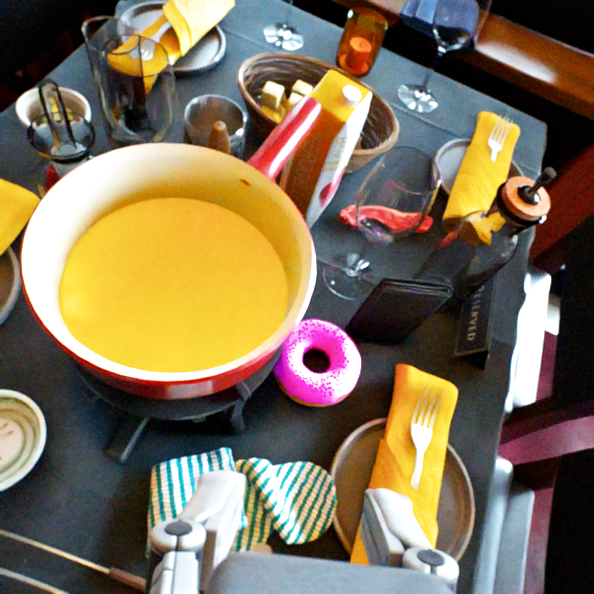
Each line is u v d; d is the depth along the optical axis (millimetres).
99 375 324
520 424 898
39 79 1447
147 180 402
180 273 397
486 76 1056
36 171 595
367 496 139
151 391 324
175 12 726
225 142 495
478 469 544
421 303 503
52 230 345
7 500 431
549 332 1624
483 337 582
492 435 568
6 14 839
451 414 536
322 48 840
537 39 981
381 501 132
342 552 473
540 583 1236
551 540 701
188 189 423
